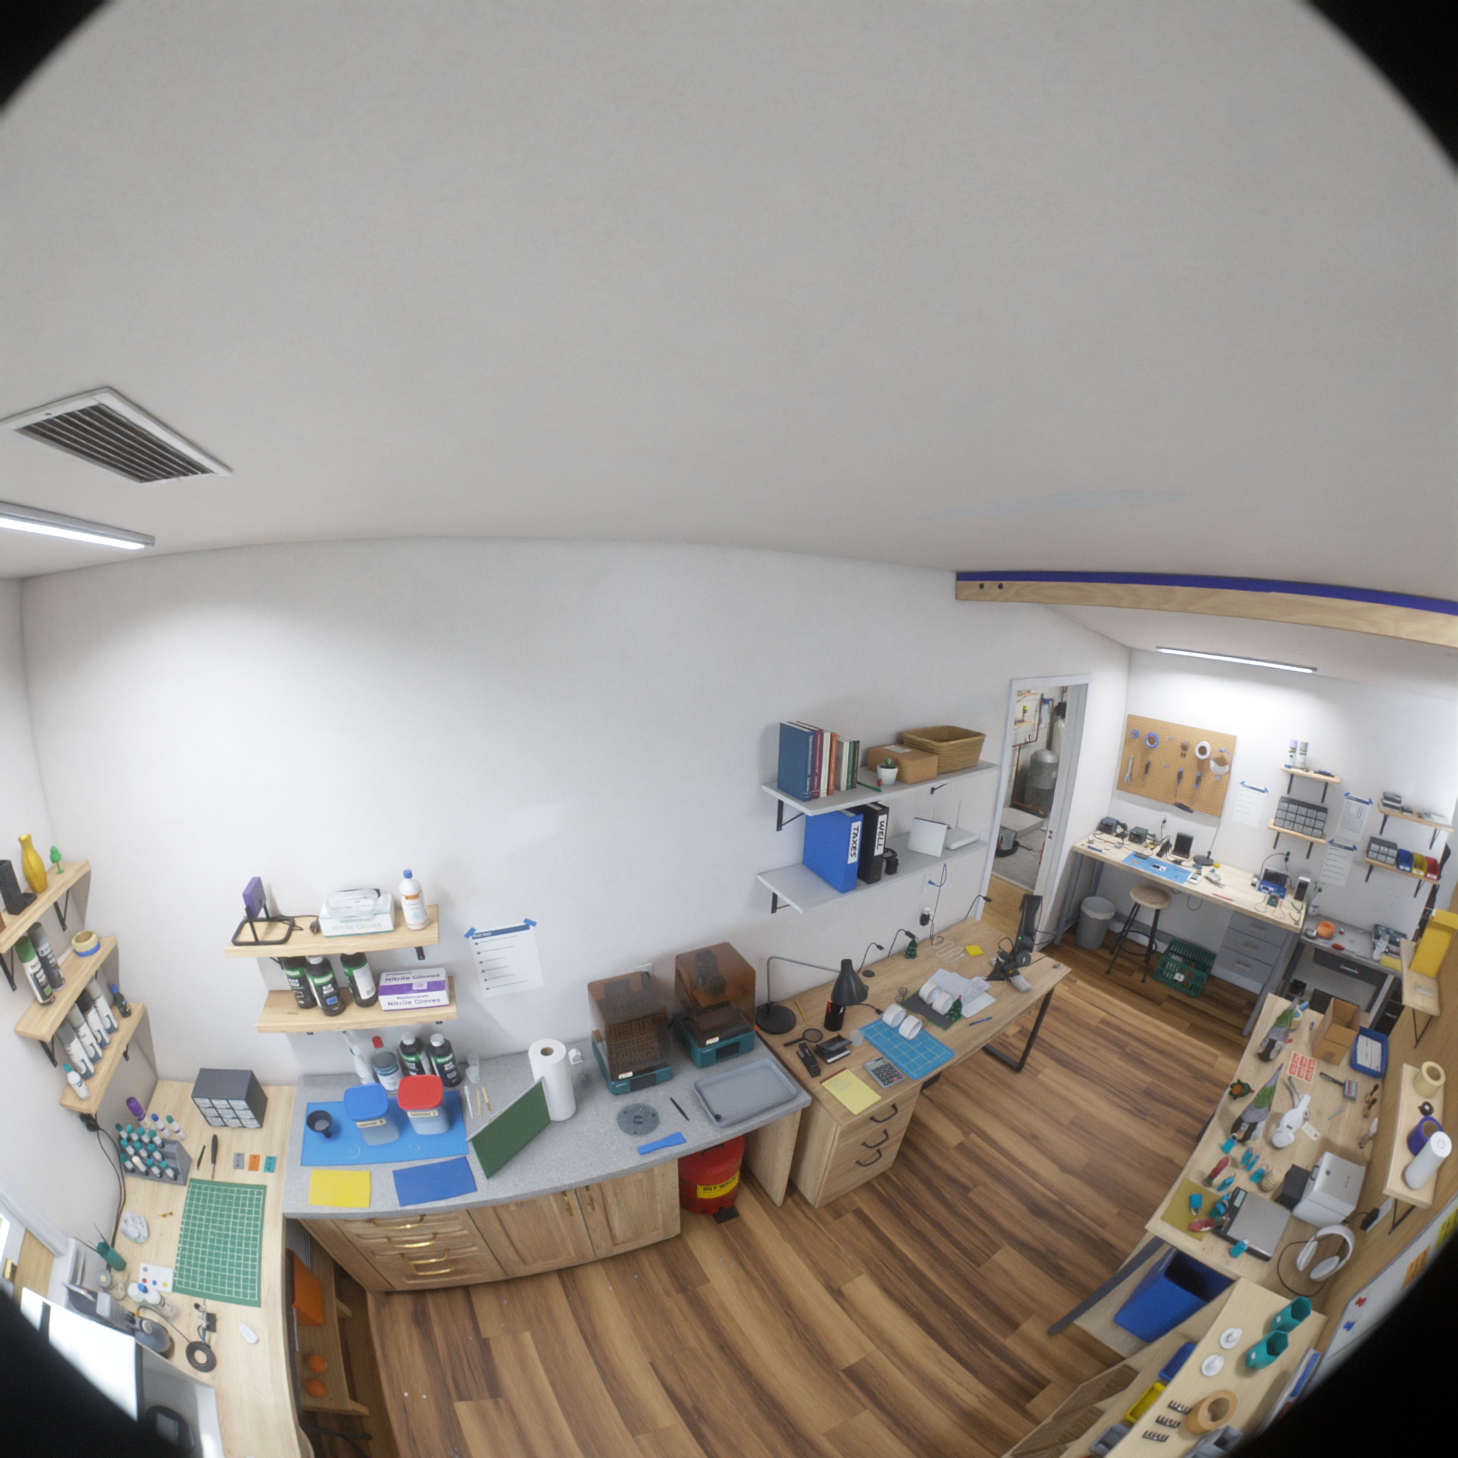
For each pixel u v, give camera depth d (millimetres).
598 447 644
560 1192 1148
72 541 569
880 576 2031
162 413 293
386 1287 903
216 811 1121
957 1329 901
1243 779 2503
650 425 564
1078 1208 1287
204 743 1090
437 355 346
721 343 365
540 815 1576
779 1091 1506
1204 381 263
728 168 172
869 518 1115
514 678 1487
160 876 1031
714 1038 1612
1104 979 2849
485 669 1446
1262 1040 1047
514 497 923
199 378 266
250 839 1178
